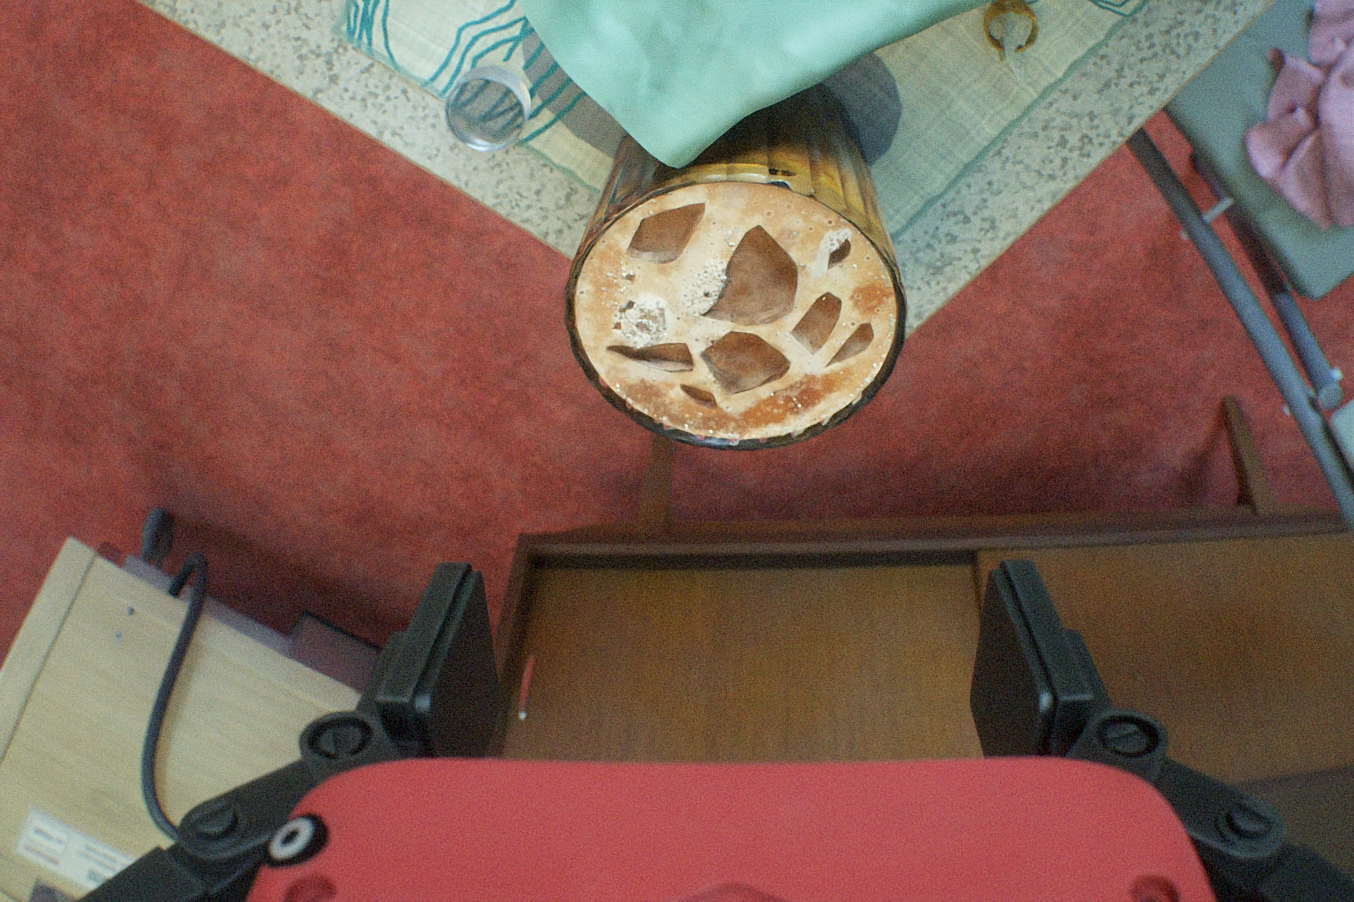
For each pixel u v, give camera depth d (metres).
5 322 1.498
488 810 0.100
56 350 1.533
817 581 1.323
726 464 1.584
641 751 1.164
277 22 0.390
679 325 0.347
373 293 1.413
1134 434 1.475
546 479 1.639
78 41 1.147
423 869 0.092
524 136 0.422
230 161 1.275
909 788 0.101
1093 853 0.090
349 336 1.469
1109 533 1.259
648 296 0.340
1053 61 0.376
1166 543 1.260
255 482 1.708
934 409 1.476
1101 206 1.222
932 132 0.405
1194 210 0.740
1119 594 1.212
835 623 1.271
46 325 1.496
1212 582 1.202
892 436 1.519
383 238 1.348
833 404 0.366
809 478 1.591
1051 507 1.595
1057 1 0.358
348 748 0.132
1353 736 0.997
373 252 1.365
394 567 1.830
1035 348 1.385
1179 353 1.364
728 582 1.338
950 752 1.116
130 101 1.212
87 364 1.550
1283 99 0.628
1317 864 0.106
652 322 0.346
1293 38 0.597
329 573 1.863
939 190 0.422
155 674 1.344
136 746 1.261
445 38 0.393
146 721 1.293
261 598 1.946
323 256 1.374
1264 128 0.641
